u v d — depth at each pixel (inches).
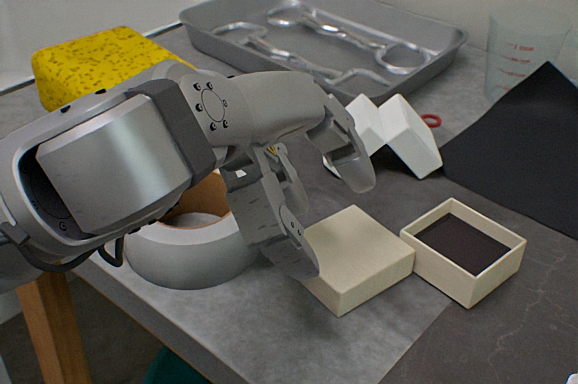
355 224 21.43
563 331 19.50
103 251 12.34
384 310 19.96
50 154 10.22
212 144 12.28
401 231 20.80
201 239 19.38
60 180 10.42
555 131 28.09
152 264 19.93
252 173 14.81
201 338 18.91
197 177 11.03
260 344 18.80
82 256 12.02
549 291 20.73
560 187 24.90
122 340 62.37
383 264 19.96
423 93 30.45
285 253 15.47
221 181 22.02
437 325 19.47
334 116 16.86
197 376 42.17
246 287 20.51
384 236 20.98
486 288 20.10
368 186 18.56
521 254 20.78
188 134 11.13
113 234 11.03
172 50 33.03
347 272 19.66
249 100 14.06
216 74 13.49
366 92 30.27
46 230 10.67
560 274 21.34
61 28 48.66
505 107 29.02
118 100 10.60
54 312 32.07
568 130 28.16
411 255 20.49
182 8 38.97
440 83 31.23
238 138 13.15
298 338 19.01
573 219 23.44
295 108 14.94
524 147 27.09
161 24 40.88
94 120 10.08
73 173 10.21
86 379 36.22
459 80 31.50
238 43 32.38
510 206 24.03
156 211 10.84
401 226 23.04
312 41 34.25
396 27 34.29
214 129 12.14
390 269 20.09
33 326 33.68
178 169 10.71
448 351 18.74
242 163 14.90
